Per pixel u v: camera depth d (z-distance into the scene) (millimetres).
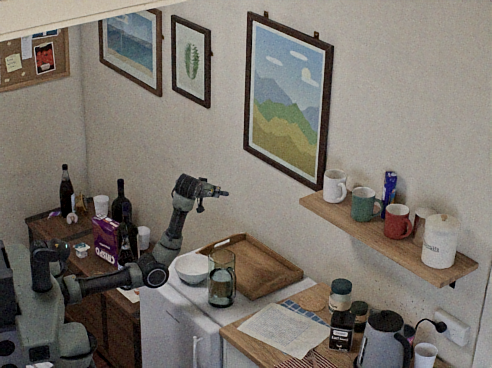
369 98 3182
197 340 3405
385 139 3176
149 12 4110
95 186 5027
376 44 3084
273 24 3447
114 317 4253
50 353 2733
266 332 3340
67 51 4671
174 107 4178
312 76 3372
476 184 2907
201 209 3374
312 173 3525
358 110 3242
